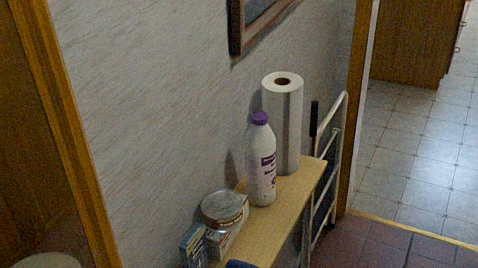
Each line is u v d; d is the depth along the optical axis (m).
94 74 0.717
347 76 2.082
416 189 2.698
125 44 0.765
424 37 3.368
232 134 1.235
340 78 2.103
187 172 1.059
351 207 2.606
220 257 1.112
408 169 2.839
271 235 1.180
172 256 1.092
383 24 3.450
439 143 3.026
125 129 0.817
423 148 2.993
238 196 1.137
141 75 0.822
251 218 1.230
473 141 3.026
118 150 0.813
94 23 0.693
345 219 2.537
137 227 0.927
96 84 0.726
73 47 0.667
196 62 0.980
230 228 1.101
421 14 3.293
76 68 0.681
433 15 3.261
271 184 1.224
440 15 3.240
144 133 0.871
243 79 1.216
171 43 0.882
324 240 2.426
